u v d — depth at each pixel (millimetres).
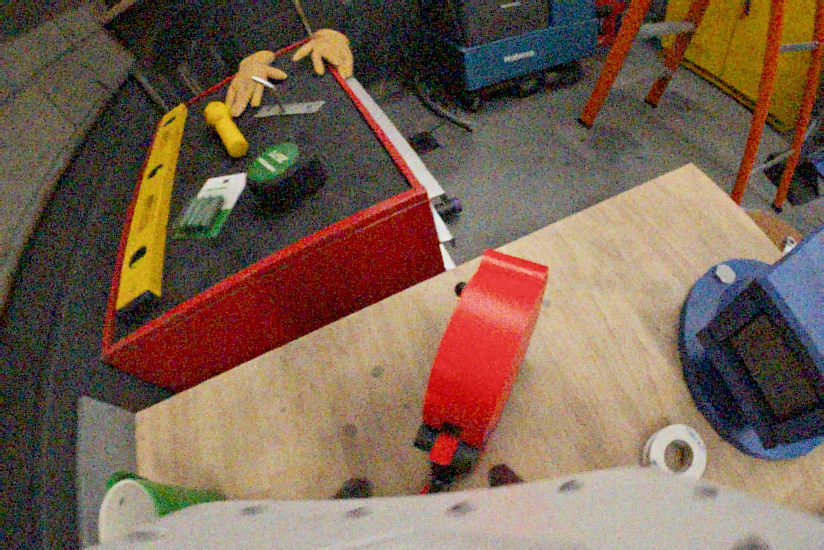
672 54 1223
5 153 263
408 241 377
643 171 1389
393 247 377
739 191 902
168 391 453
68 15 400
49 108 349
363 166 381
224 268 362
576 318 281
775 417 146
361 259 375
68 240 354
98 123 472
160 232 421
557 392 258
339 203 360
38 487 204
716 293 232
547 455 238
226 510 55
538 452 241
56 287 315
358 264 380
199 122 611
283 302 388
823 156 1049
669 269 275
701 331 196
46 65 343
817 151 1098
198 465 304
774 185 1145
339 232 333
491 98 1914
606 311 276
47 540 185
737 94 1419
